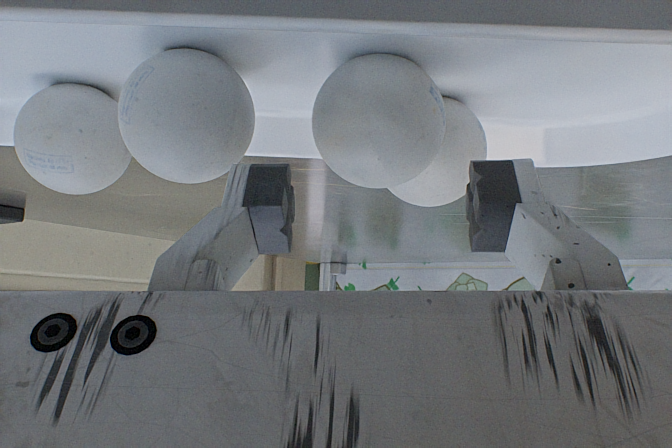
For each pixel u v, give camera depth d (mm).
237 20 126
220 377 101
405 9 128
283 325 107
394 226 533
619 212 418
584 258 122
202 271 127
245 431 95
